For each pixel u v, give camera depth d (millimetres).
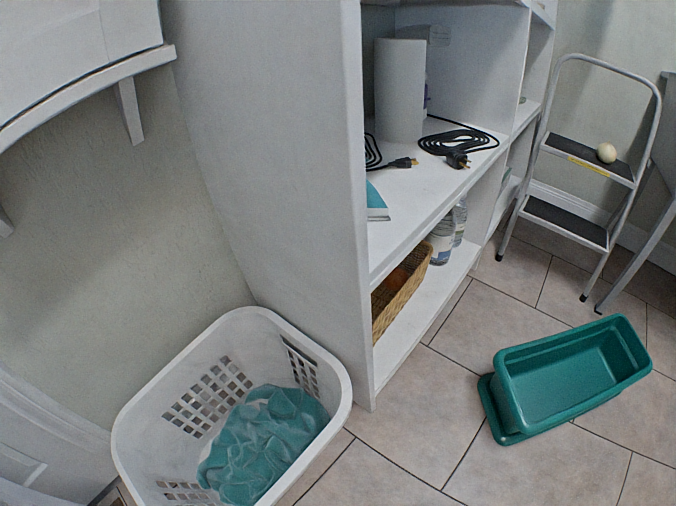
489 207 858
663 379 625
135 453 372
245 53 216
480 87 655
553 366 734
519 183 1289
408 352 709
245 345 638
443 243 825
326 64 177
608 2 593
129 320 431
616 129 895
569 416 492
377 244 377
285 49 188
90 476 358
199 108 333
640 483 411
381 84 543
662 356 689
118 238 370
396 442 625
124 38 180
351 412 686
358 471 571
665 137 587
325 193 265
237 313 594
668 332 754
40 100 138
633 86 740
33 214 222
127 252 393
